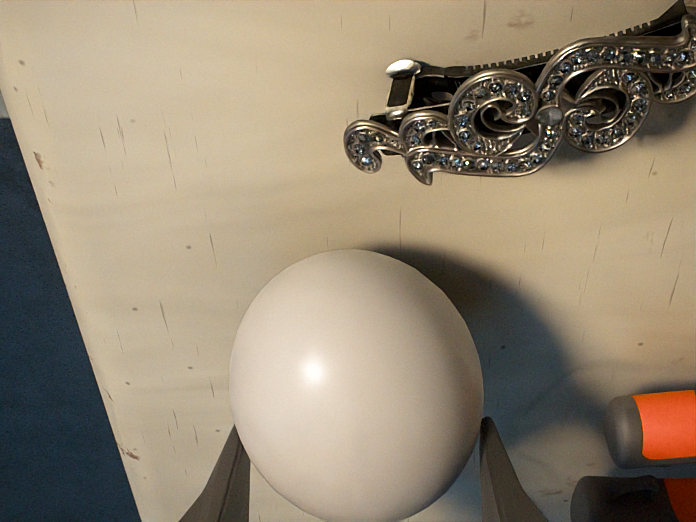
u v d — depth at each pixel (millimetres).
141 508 397
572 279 295
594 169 266
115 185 271
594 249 287
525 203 275
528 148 233
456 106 226
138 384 332
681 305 303
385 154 245
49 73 246
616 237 283
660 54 216
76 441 1918
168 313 307
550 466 364
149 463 365
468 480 371
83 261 293
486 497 273
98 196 274
